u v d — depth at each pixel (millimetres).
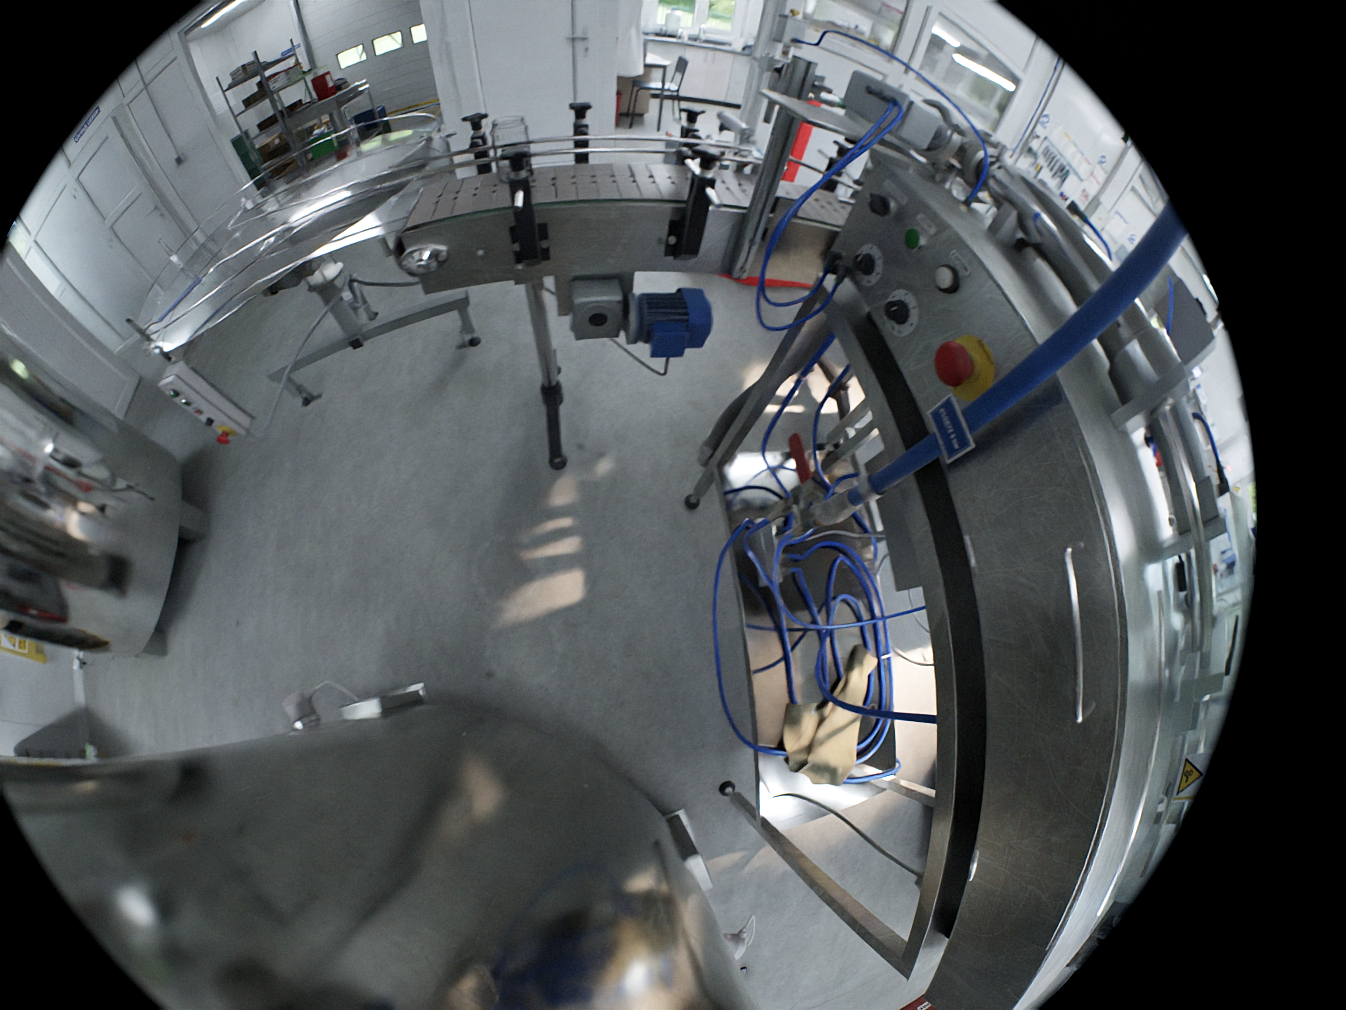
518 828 388
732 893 862
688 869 578
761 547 870
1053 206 108
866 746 737
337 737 488
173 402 1462
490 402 1378
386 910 166
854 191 1814
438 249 561
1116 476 113
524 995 130
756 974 710
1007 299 159
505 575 1189
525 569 1195
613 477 1290
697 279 1610
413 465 1301
